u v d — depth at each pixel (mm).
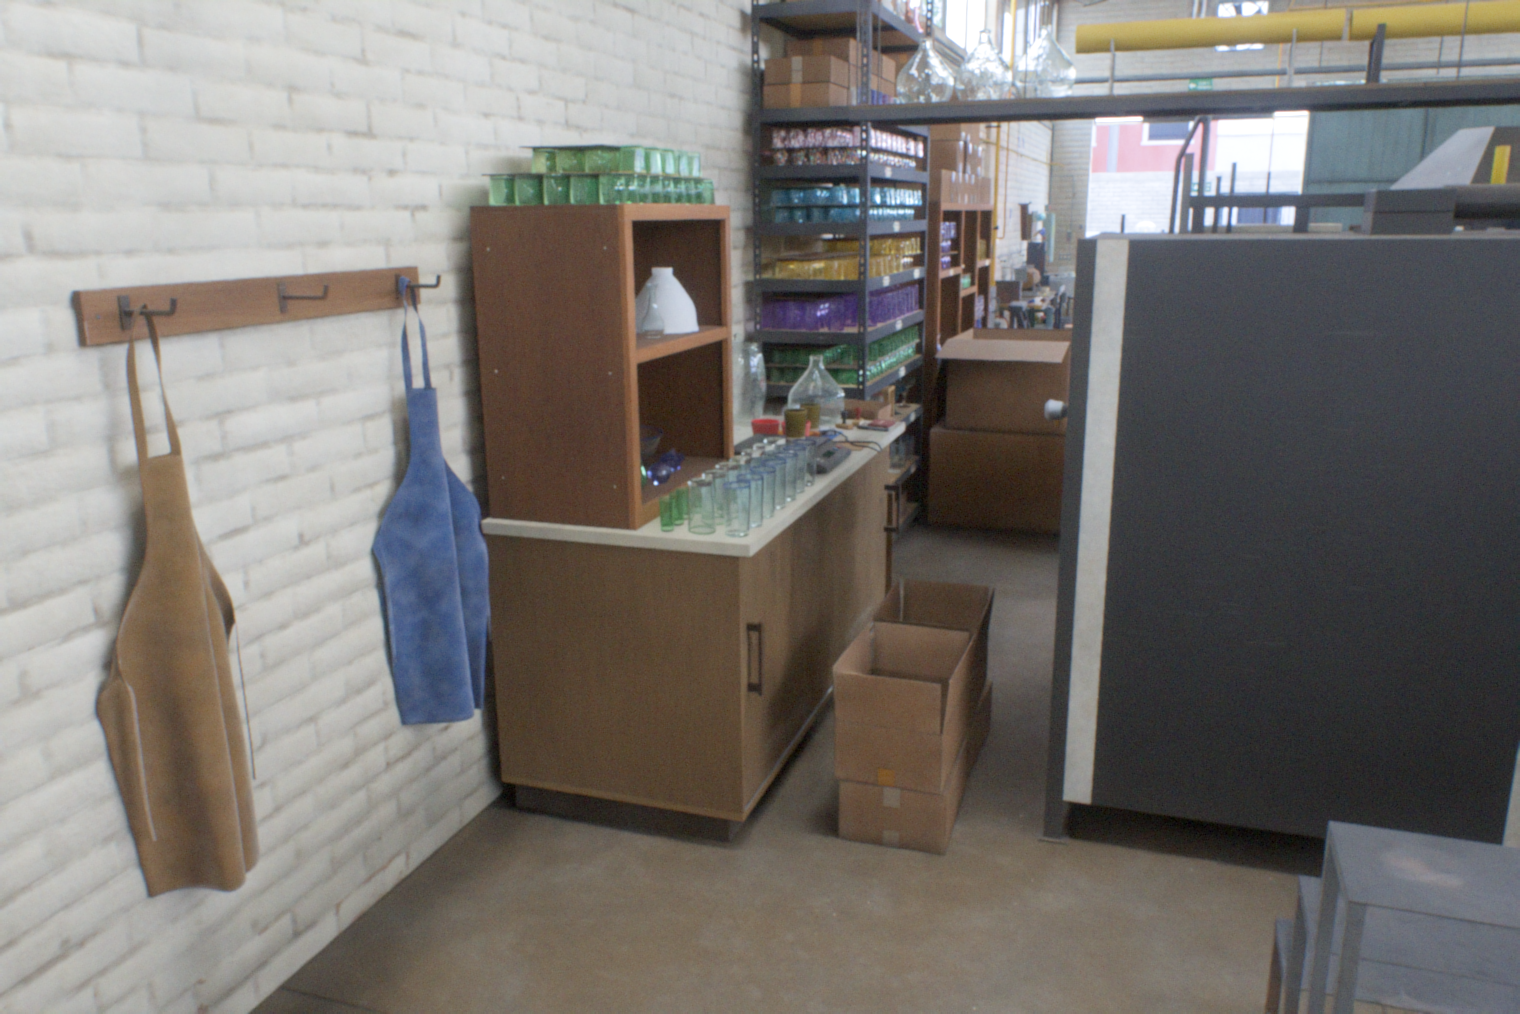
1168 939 2893
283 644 2670
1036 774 3749
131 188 2193
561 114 3698
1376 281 2753
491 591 3374
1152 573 3086
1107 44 4323
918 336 6553
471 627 3142
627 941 2906
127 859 2302
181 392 2341
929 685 3153
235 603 2521
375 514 2963
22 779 2067
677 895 3101
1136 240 2905
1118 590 3126
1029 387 6425
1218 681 3096
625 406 3113
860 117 4617
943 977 2757
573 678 3352
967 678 3511
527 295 3130
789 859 3269
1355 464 2862
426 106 3043
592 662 3317
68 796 2159
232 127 2420
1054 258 18411
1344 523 2902
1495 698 2883
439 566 3048
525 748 3468
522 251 3104
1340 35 4082
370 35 2806
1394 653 2935
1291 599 2986
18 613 2038
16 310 1997
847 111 5041
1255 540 2981
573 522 3251
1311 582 2960
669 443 3939
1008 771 3771
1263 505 2954
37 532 2058
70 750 2156
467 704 3144
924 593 4044
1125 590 3120
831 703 4309
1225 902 3045
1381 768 3012
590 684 3337
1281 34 4131
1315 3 16445
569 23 3704
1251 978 2743
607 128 4008
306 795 2791
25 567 2042
